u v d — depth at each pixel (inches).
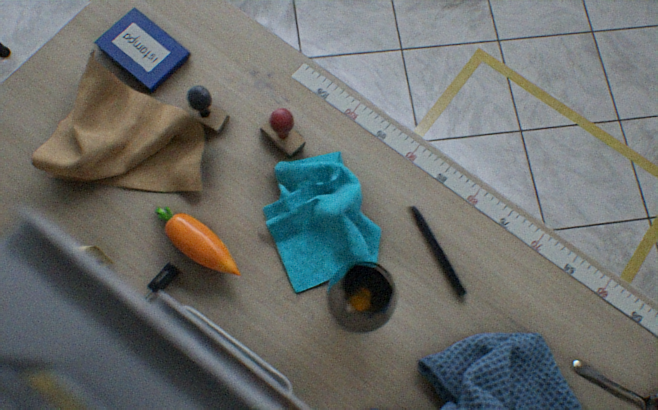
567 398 26.51
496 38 72.32
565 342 27.90
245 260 28.22
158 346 7.57
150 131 29.34
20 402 5.41
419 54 71.04
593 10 74.34
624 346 27.99
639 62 72.42
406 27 72.08
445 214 29.47
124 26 30.91
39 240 7.90
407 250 28.81
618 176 67.69
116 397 7.36
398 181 29.86
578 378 27.43
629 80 71.58
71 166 27.04
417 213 29.07
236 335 27.16
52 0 70.47
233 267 26.78
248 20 32.18
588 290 28.71
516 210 29.74
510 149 67.95
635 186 67.43
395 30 71.87
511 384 26.30
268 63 31.46
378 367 27.08
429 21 72.52
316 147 30.17
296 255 28.27
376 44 71.13
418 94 69.42
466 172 30.21
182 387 7.44
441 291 28.30
